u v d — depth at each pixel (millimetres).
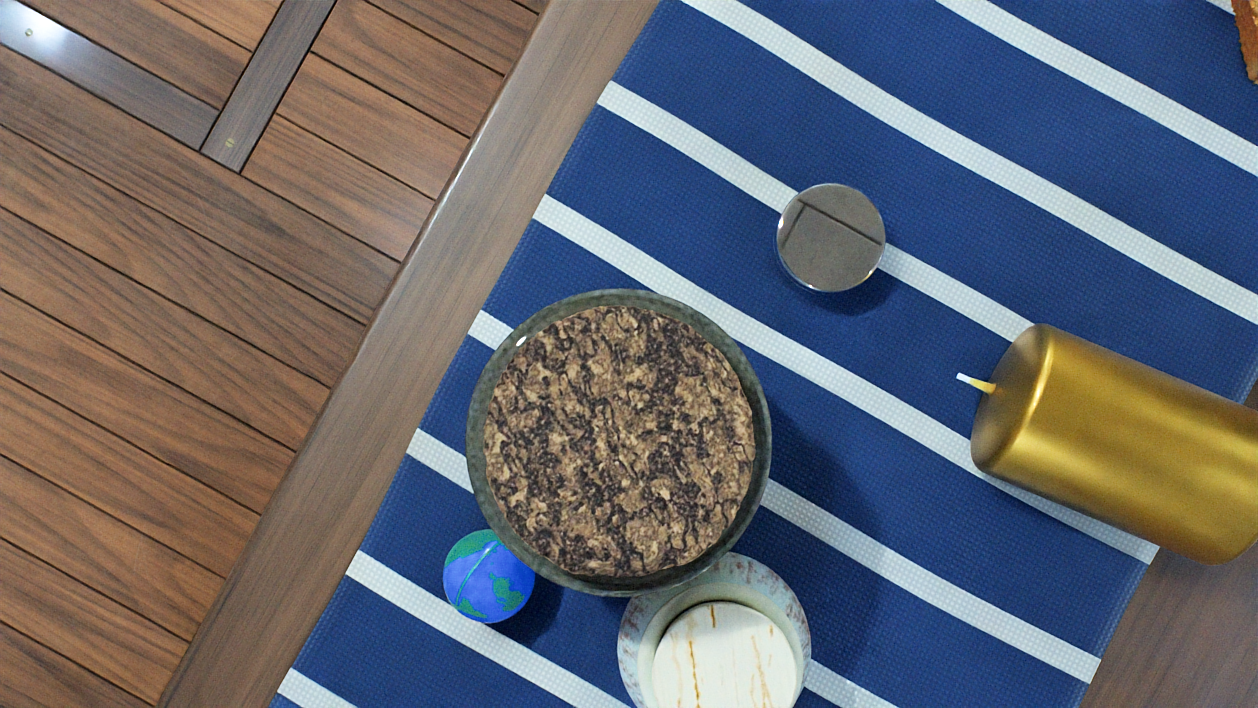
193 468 1437
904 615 553
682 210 559
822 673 553
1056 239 559
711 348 418
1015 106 562
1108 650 555
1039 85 562
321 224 1447
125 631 1431
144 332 1443
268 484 1437
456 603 522
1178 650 555
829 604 554
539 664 553
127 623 1431
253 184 1449
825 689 552
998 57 562
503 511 413
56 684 1428
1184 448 487
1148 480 490
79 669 1429
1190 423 490
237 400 1440
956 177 560
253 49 1455
